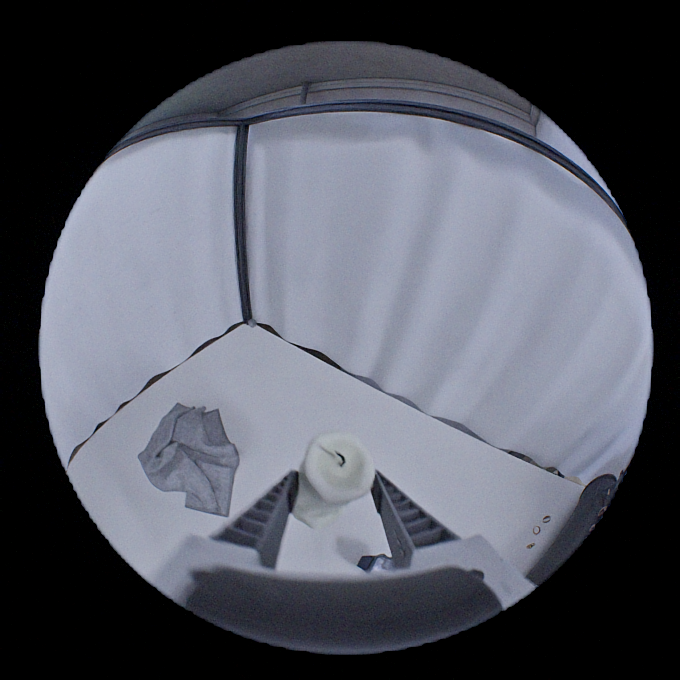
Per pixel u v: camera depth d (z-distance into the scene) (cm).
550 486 36.9
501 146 21.1
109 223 25.0
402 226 35.9
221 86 152.2
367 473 13.4
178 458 34.5
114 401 38.5
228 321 65.7
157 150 24.4
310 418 48.1
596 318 23.9
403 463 42.5
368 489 12.6
